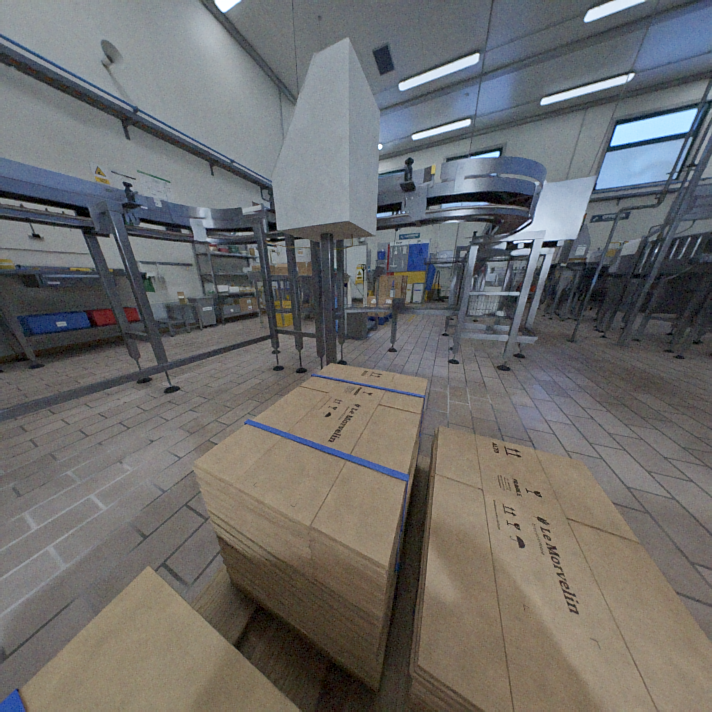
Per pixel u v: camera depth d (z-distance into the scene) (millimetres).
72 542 675
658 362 1972
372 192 1006
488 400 1411
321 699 349
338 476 329
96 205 1219
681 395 1431
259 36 3937
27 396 1562
